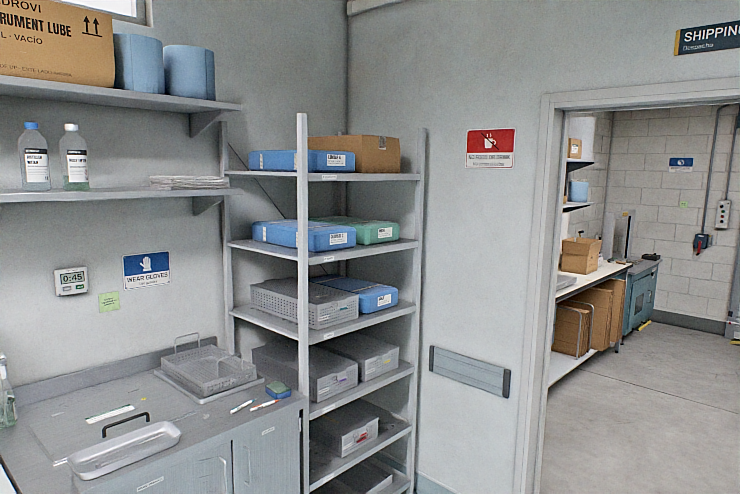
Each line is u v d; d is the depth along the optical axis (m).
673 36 1.707
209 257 2.297
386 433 2.521
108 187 1.937
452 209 2.405
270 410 1.801
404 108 2.536
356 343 2.552
